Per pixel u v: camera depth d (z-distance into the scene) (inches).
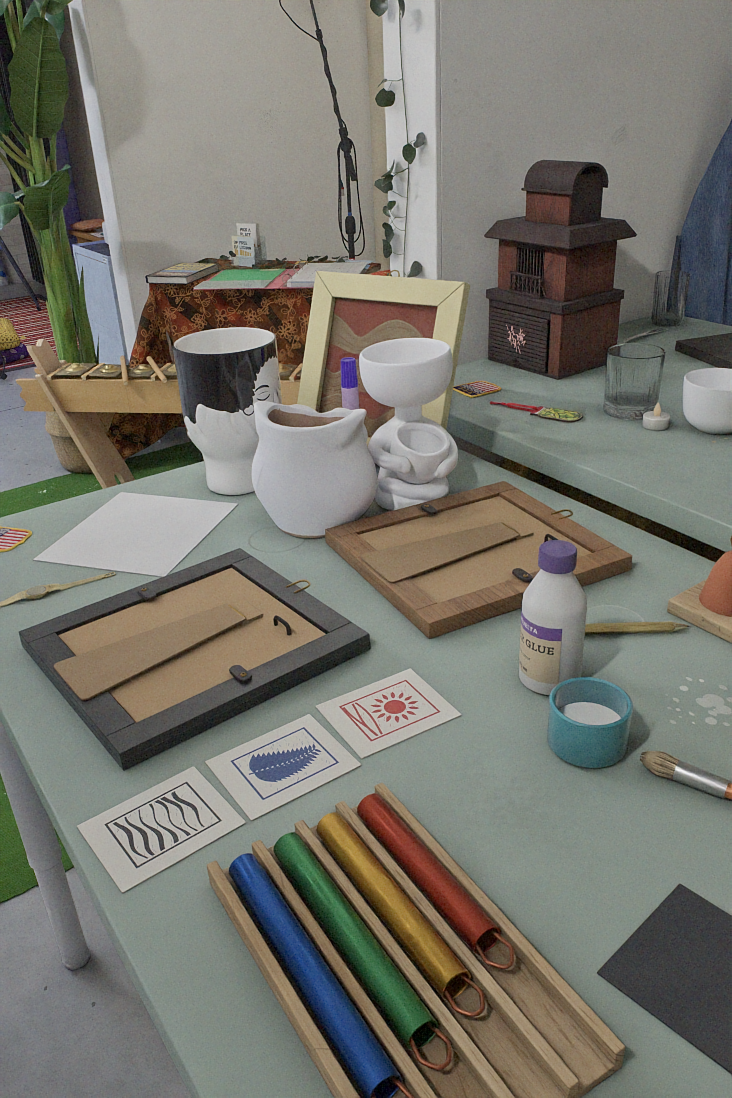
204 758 29.85
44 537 45.28
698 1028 20.56
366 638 34.68
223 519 46.22
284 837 25.04
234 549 43.18
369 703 31.99
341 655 34.13
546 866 25.14
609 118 63.80
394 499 45.65
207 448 47.36
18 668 35.01
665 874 24.68
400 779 28.54
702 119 69.33
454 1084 19.46
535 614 30.63
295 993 21.10
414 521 43.52
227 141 134.20
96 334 154.74
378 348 46.19
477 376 60.21
